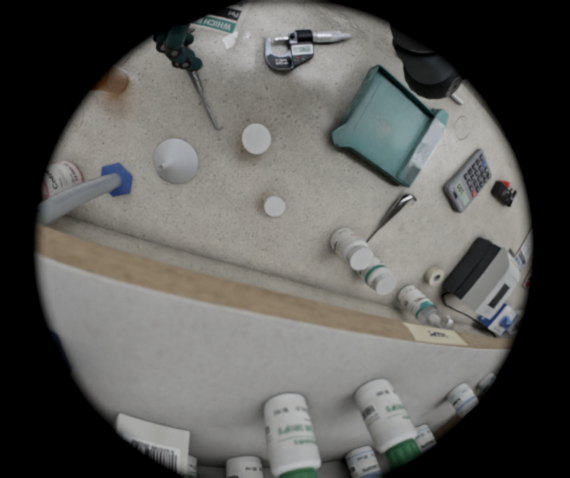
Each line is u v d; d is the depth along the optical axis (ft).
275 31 1.031
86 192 0.897
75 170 1.108
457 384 0.603
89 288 0.244
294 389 0.414
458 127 1.438
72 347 0.281
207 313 0.291
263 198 1.422
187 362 0.329
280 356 0.358
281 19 1.002
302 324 0.333
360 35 1.090
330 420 0.519
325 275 1.840
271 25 1.012
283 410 0.382
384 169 1.387
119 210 1.318
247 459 0.547
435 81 0.709
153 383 0.342
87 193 0.904
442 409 0.704
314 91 1.210
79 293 0.244
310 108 1.251
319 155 1.388
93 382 0.324
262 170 1.371
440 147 1.491
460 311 2.497
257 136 1.081
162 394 0.360
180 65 0.567
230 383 0.372
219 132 1.230
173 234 1.457
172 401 0.374
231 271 1.545
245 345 0.332
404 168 1.399
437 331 0.507
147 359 0.314
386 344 0.398
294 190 1.464
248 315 0.305
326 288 1.908
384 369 0.442
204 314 0.291
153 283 0.275
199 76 1.078
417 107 1.275
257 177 1.385
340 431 0.573
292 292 1.637
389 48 1.141
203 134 1.219
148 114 1.114
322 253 1.734
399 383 0.492
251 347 0.336
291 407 0.387
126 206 1.316
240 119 1.218
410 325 0.476
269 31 1.027
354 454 0.686
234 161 1.318
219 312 0.294
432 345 0.440
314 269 1.792
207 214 1.437
